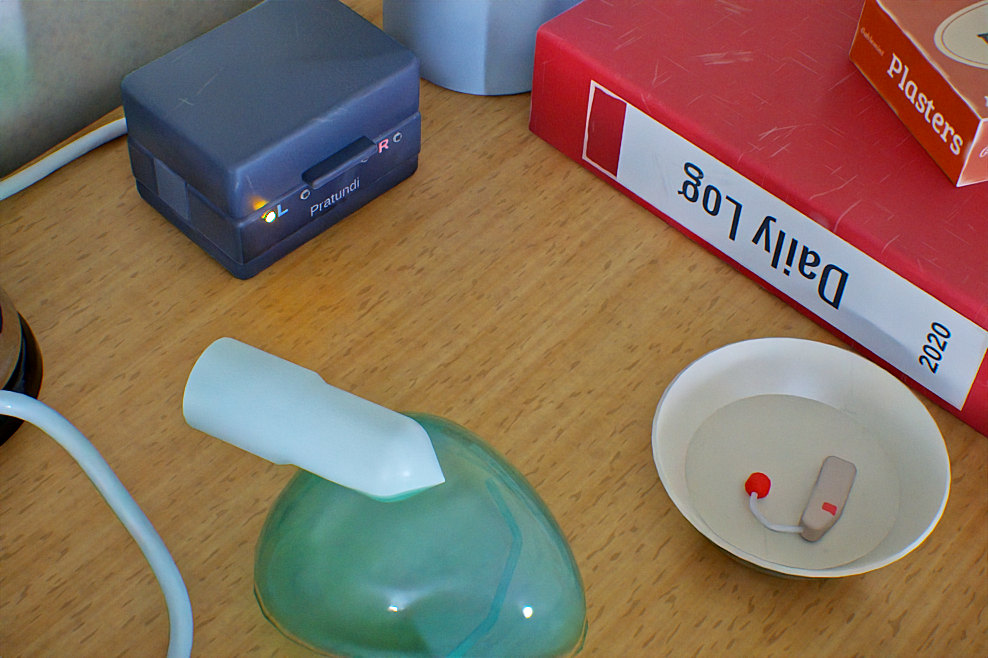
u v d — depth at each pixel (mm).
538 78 606
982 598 496
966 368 524
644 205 601
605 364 553
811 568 495
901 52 559
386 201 601
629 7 604
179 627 465
